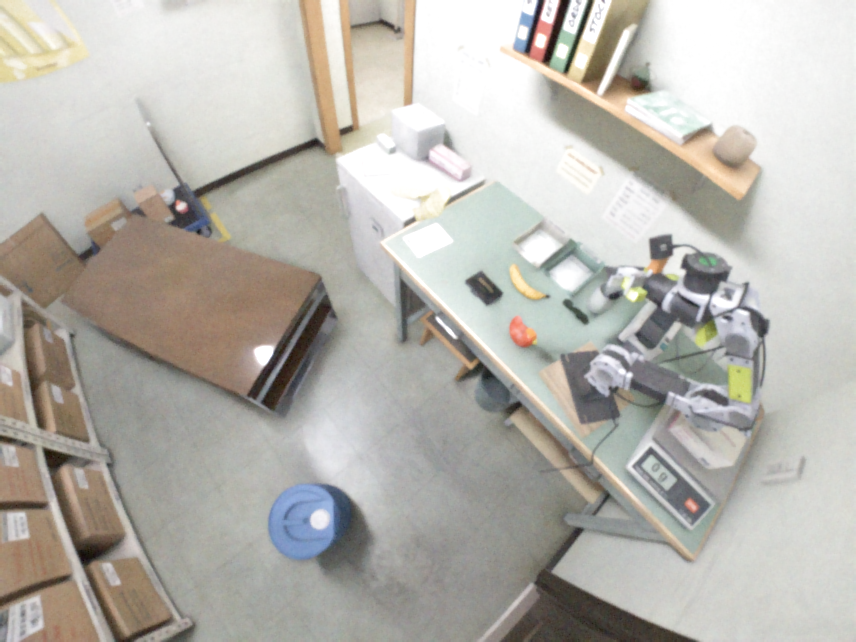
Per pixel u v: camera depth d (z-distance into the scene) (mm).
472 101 1206
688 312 529
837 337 680
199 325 1258
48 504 786
